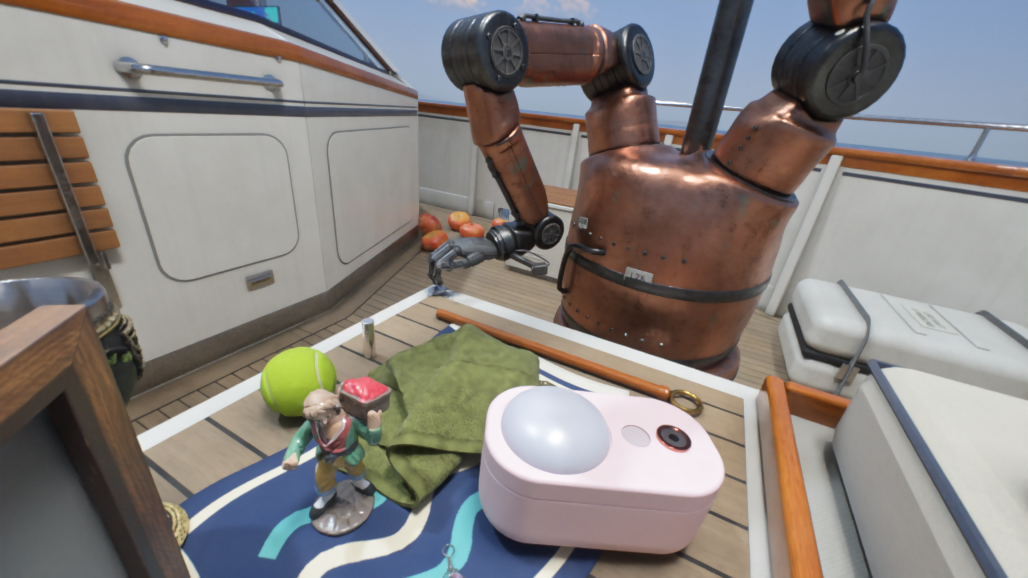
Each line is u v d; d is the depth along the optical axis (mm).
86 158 957
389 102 2051
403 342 529
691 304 626
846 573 302
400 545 288
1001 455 262
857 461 342
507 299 2039
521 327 595
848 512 352
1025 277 1496
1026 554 200
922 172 1652
